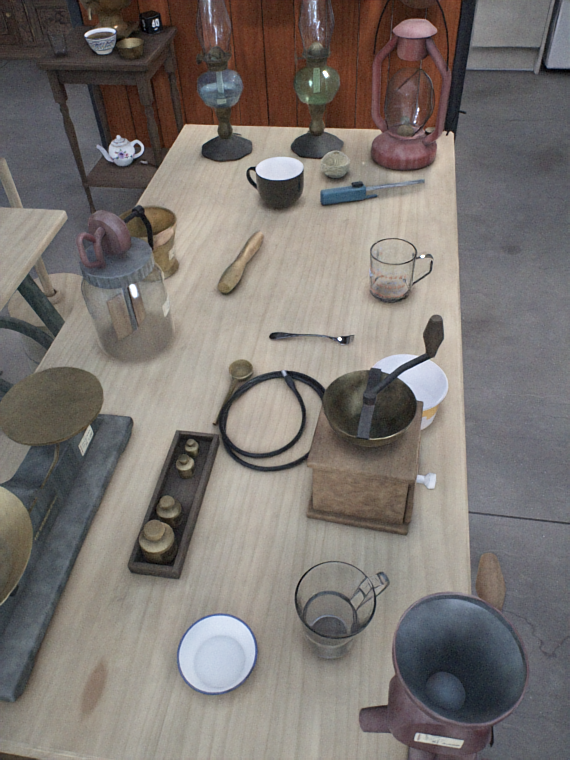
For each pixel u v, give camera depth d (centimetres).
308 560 81.2
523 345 222.0
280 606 77.2
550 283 245.0
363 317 113.4
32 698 71.2
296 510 86.4
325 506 83.8
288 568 80.6
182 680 71.7
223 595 78.5
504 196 289.9
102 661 73.6
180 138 166.2
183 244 132.1
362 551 81.7
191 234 134.6
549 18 361.6
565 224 272.1
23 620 74.3
